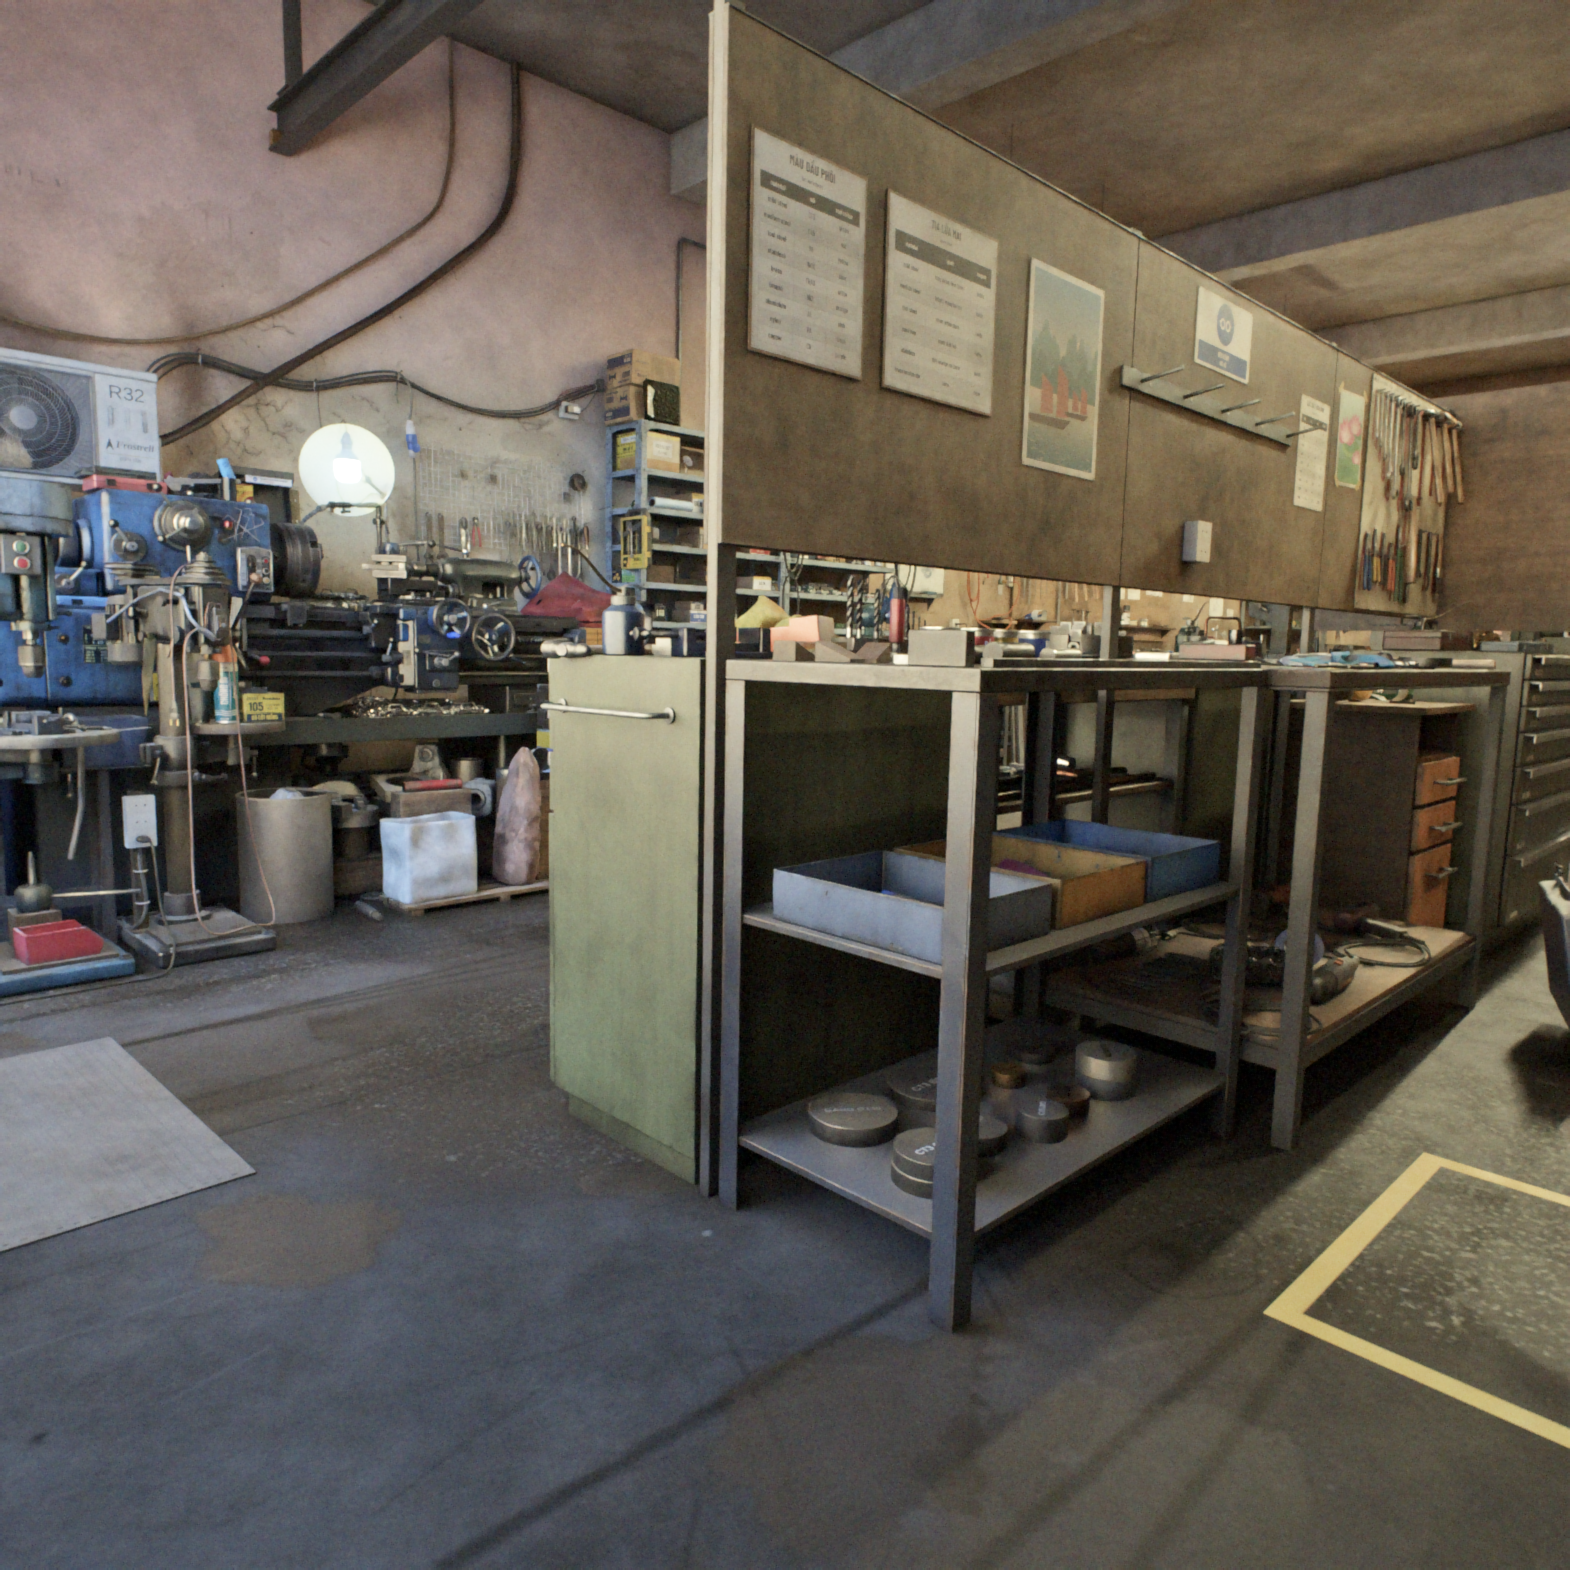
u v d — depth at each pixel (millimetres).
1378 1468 1185
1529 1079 2302
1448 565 3996
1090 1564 1052
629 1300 1461
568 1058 2000
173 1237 1590
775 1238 1621
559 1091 2137
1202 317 2552
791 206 1626
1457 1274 1564
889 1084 1850
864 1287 1502
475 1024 2501
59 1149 1845
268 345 4422
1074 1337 1401
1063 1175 1582
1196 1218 1704
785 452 1674
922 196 1832
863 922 1488
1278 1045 1944
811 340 1683
